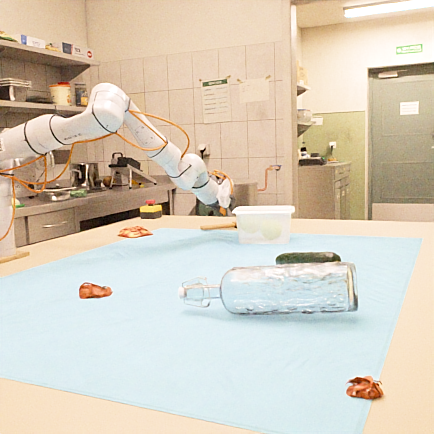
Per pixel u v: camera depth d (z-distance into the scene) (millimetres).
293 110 3469
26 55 3221
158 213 2281
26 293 1134
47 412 614
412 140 6578
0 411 620
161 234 1846
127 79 3929
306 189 5942
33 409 622
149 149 1336
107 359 761
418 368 696
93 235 1883
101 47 3988
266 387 655
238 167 3658
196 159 1474
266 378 680
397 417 575
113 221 4161
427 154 6529
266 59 3469
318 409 596
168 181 3874
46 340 847
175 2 3686
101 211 3100
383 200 6823
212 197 1606
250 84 3536
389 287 1079
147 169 3965
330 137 6797
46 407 626
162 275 1251
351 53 6547
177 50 3730
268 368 710
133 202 3415
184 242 1674
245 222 1590
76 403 633
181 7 3672
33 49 3101
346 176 6591
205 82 3667
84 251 1590
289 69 3404
